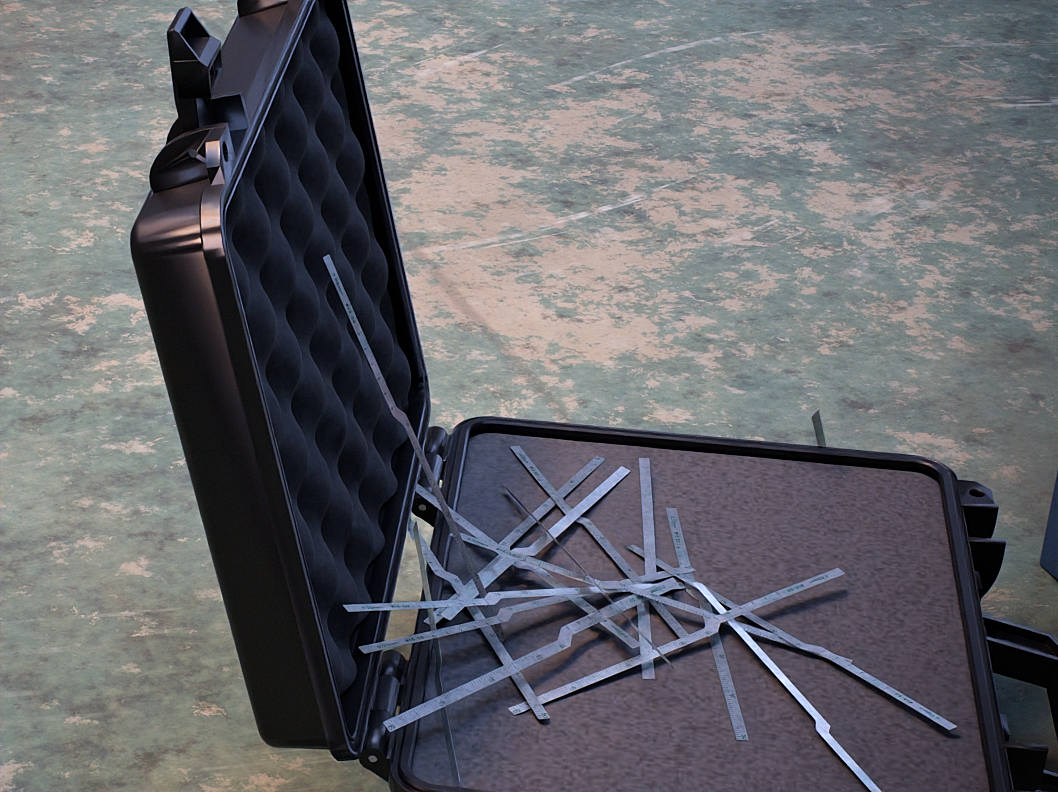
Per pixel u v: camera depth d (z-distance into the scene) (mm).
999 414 1599
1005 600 1403
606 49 2174
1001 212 1885
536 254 1794
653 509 1270
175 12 2226
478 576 1158
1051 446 1563
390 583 1174
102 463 1510
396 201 1871
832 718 1113
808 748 1092
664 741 1094
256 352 1015
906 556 1237
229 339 957
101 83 2068
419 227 1830
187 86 966
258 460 980
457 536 1154
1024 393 1626
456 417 1574
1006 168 1962
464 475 1295
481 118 2023
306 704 1038
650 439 1326
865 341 1686
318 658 1020
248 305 1007
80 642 1339
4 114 2001
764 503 1279
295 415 1085
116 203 1852
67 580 1393
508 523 1254
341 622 1104
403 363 1302
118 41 2157
